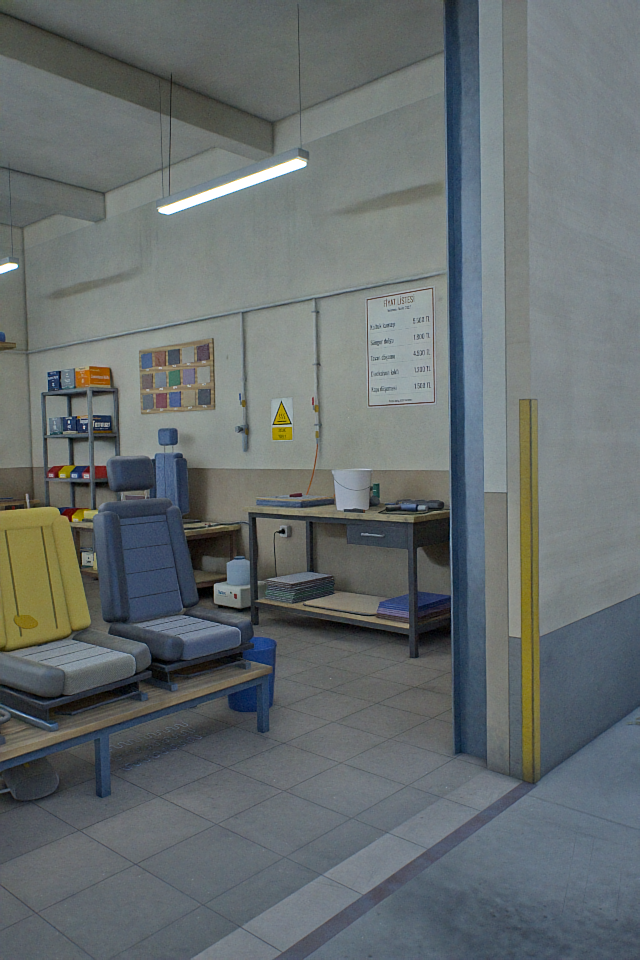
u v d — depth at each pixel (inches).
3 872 94.03
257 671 135.14
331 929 81.58
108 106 205.32
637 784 114.11
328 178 228.03
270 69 207.29
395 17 183.19
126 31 186.82
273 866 94.09
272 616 230.74
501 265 114.31
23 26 181.36
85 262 317.33
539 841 98.55
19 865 95.54
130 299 297.60
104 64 197.43
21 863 95.99
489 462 117.30
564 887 88.35
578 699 126.39
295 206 237.44
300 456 241.37
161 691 124.98
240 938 80.49
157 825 104.89
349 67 207.12
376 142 215.69
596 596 131.09
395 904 85.79
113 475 141.47
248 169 169.12
